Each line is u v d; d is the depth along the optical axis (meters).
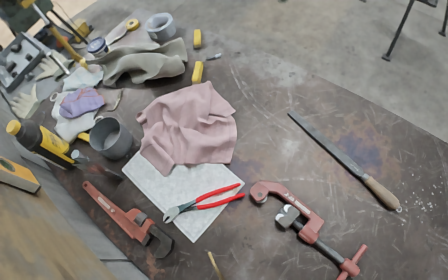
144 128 0.712
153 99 0.758
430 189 0.507
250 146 0.640
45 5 1.664
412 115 1.494
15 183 0.380
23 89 0.976
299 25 2.017
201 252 0.538
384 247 0.474
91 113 0.746
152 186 0.628
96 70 0.869
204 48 0.824
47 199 0.463
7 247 0.239
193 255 0.537
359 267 0.466
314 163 0.592
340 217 0.524
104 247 0.516
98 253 0.465
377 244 0.480
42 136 0.562
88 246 0.460
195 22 2.228
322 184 0.566
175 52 0.817
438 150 0.545
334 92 0.673
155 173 0.642
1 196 0.322
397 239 0.475
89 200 0.637
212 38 0.841
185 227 0.568
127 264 0.524
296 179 0.582
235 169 0.618
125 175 0.656
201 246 0.545
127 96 0.782
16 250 0.248
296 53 1.878
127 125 0.730
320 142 0.604
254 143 0.642
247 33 2.055
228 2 2.300
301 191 0.567
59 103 0.773
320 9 2.082
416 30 1.827
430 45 1.734
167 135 0.683
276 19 2.089
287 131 0.642
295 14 2.089
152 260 0.543
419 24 1.855
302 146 0.617
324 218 0.530
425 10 1.927
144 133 0.703
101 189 0.647
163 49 0.801
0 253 0.220
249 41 2.007
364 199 0.531
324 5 2.102
